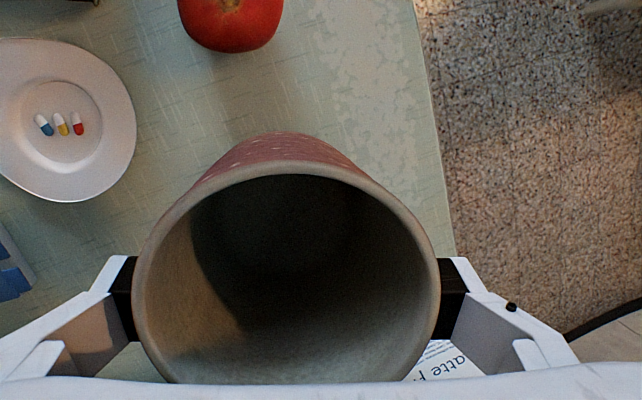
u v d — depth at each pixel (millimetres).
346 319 125
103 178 268
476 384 61
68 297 312
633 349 1397
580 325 1646
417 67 297
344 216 169
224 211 162
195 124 281
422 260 85
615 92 1212
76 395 54
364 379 98
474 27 1040
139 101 267
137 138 276
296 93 287
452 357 212
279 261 172
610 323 1523
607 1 1020
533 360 74
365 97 298
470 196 1250
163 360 83
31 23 234
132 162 282
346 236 167
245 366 107
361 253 144
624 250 1523
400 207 79
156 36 253
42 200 277
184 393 57
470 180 1227
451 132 1149
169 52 259
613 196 1389
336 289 143
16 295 272
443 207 351
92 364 85
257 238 169
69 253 298
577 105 1201
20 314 309
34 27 235
